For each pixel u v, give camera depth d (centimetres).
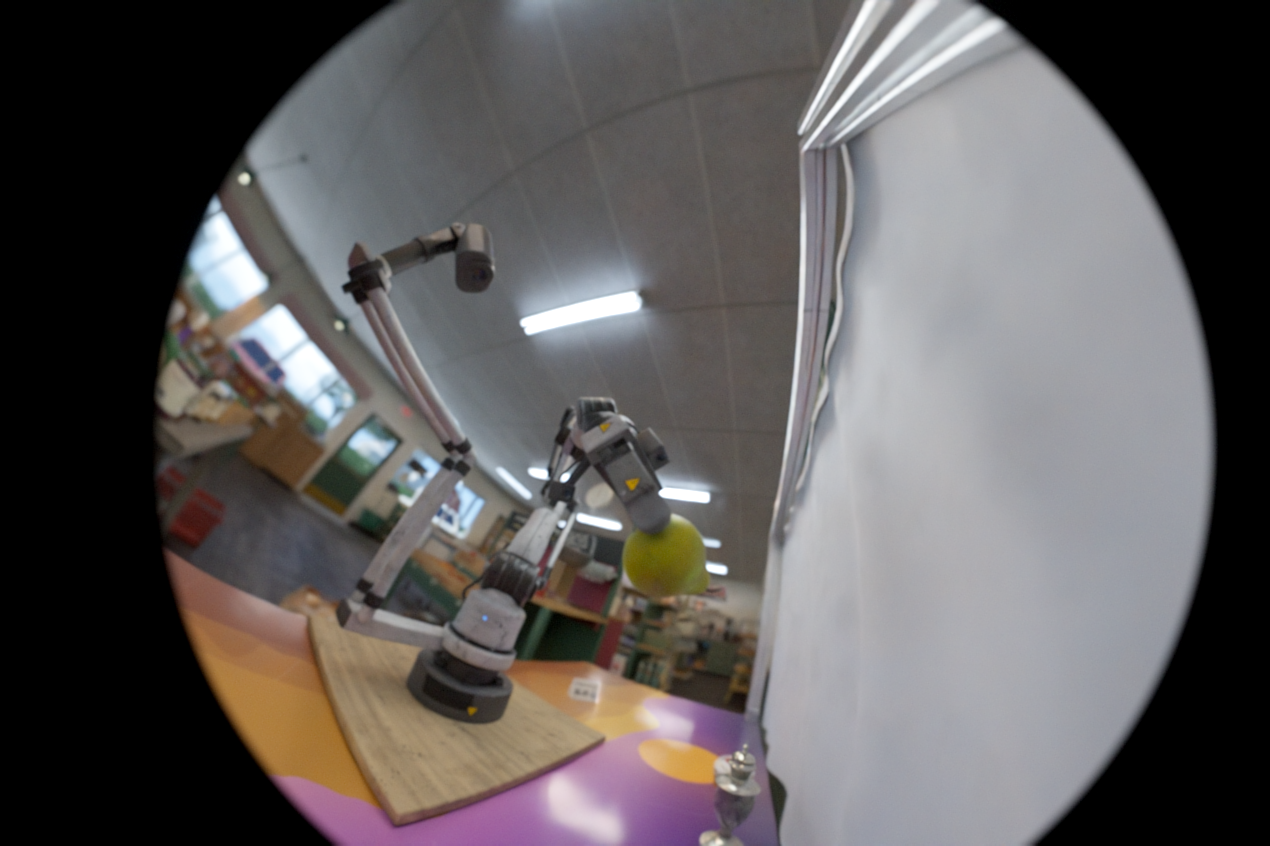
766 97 68.0
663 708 57.0
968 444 9.0
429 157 96.1
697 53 56.8
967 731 5.2
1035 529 5.0
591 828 12.2
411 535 22.8
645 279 157.4
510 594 33.5
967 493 8.9
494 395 307.1
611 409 34.2
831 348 38.3
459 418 393.3
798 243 118.5
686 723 49.2
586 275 162.4
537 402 294.0
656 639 290.2
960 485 9.5
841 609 24.7
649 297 167.0
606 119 85.4
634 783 21.7
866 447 23.7
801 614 46.5
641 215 125.7
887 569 16.2
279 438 172.6
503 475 553.9
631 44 55.0
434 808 7.0
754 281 142.3
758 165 93.7
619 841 11.4
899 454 17.8
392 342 19.0
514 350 235.3
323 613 75.7
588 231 137.6
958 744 5.2
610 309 172.8
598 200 121.6
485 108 76.6
